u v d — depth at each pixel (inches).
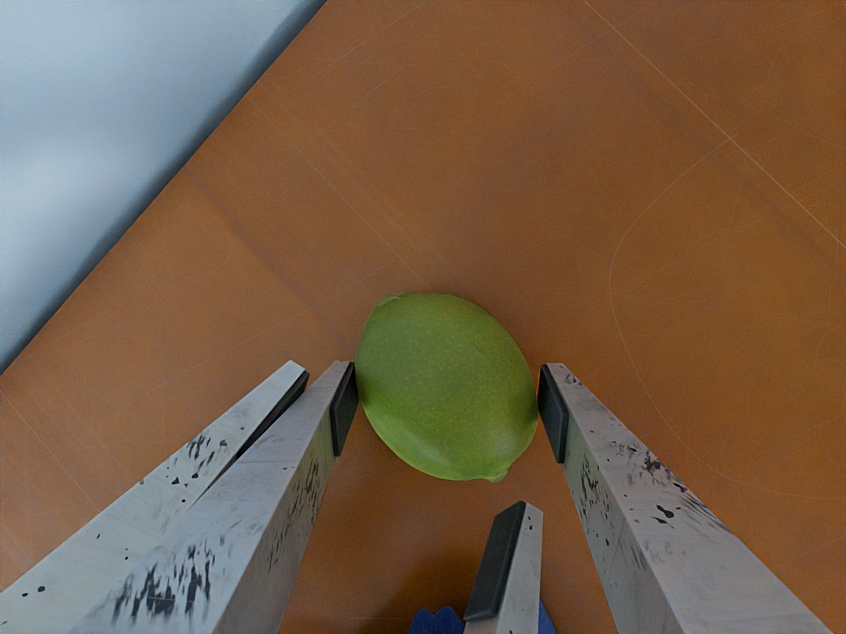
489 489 7.69
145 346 8.69
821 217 6.61
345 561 8.23
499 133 7.33
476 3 7.27
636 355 7.16
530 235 7.33
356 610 8.24
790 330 6.76
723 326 6.92
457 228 7.53
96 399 8.95
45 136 6.44
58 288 9.13
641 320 7.12
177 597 2.91
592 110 7.06
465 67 7.36
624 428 4.64
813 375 6.74
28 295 8.68
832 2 6.43
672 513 3.50
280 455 4.35
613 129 7.03
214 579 3.03
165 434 8.72
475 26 7.29
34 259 8.08
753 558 3.08
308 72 7.82
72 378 9.02
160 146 8.12
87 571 3.69
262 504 3.71
